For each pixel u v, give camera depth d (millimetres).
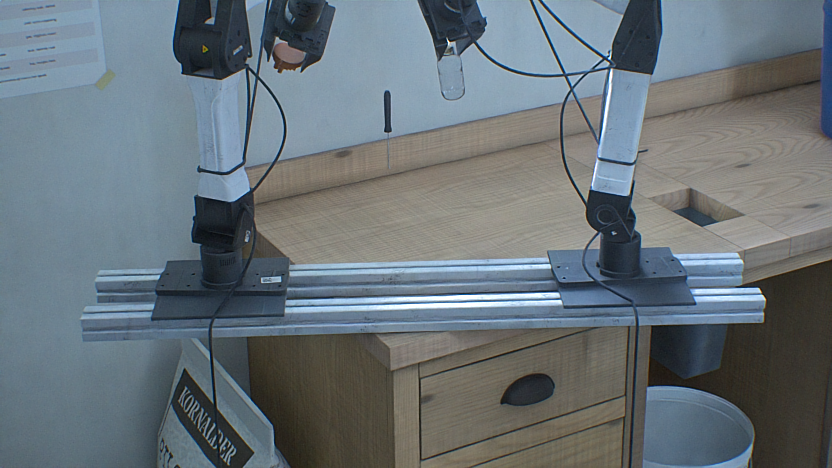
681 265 2171
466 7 2066
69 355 2514
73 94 2346
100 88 2363
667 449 2898
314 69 2548
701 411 2845
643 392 2387
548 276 2212
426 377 2144
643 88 2010
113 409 2597
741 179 2635
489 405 2226
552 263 2208
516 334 2174
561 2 2764
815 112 2965
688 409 2857
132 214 2475
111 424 2607
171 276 2165
